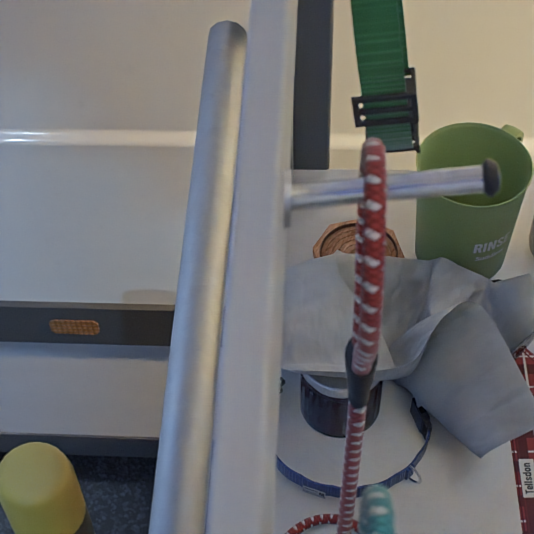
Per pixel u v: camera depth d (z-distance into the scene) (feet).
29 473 5.081
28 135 5.536
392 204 4.521
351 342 1.988
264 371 1.279
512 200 3.882
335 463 3.793
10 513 5.115
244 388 1.264
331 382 3.633
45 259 6.258
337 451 3.821
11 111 5.434
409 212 4.493
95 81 5.262
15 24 5.010
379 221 1.575
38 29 5.028
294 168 4.646
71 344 6.900
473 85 5.183
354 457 2.221
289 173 1.639
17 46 5.111
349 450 2.205
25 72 5.233
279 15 1.674
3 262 6.296
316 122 4.438
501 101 5.252
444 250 4.102
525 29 4.913
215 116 3.574
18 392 7.365
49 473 5.088
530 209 4.492
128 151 5.564
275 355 1.435
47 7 4.929
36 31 5.038
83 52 5.125
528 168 3.979
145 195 5.811
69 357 7.013
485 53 5.031
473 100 5.256
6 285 6.461
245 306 1.336
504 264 4.318
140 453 7.892
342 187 1.631
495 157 4.166
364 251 1.586
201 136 3.542
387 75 2.021
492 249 4.085
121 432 7.708
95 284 6.417
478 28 4.922
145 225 5.997
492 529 3.627
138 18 4.960
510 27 4.909
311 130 4.473
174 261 6.224
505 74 5.122
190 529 2.700
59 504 5.099
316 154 4.577
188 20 4.958
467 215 3.900
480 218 3.907
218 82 3.675
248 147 1.501
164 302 6.523
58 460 5.137
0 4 4.924
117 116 5.434
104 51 5.116
